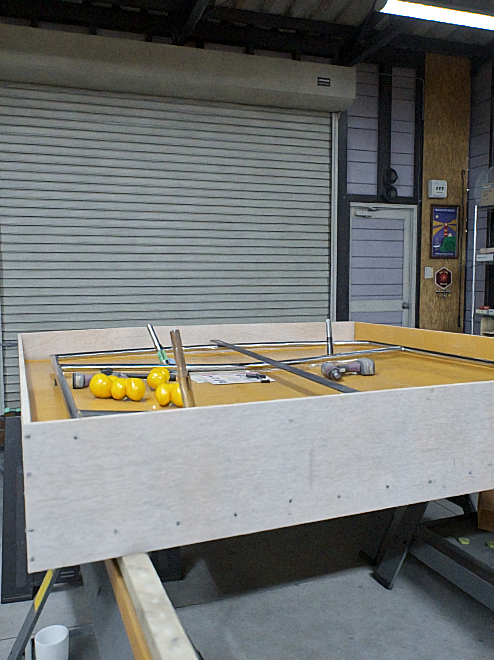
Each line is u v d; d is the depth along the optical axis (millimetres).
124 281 5143
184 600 2240
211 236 5355
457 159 6161
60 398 1917
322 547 2676
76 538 1077
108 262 5095
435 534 2263
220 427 1168
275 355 3125
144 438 1111
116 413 1518
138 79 4753
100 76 4663
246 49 5430
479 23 4330
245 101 5263
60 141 4882
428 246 6135
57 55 4525
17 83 4742
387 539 2756
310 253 5685
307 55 5653
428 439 1370
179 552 2406
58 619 2117
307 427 1244
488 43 5964
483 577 2404
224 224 5390
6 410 2351
